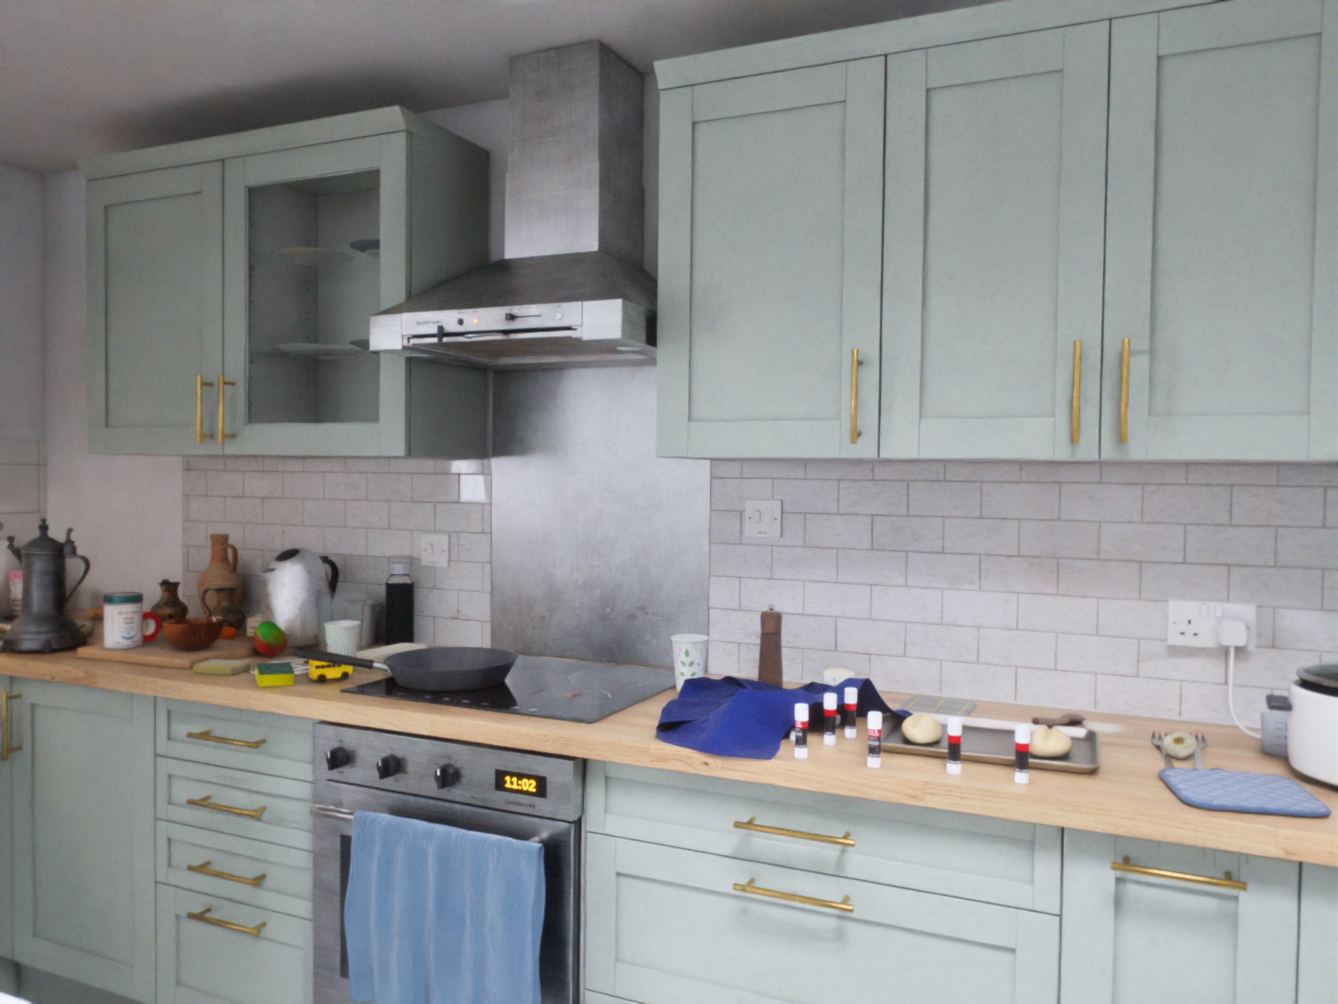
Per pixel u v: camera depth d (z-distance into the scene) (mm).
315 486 2812
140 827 2299
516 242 2271
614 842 1799
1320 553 1841
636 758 1732
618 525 2428
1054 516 2025
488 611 2586
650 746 1721
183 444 2567
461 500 2612
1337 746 1480
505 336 2002
